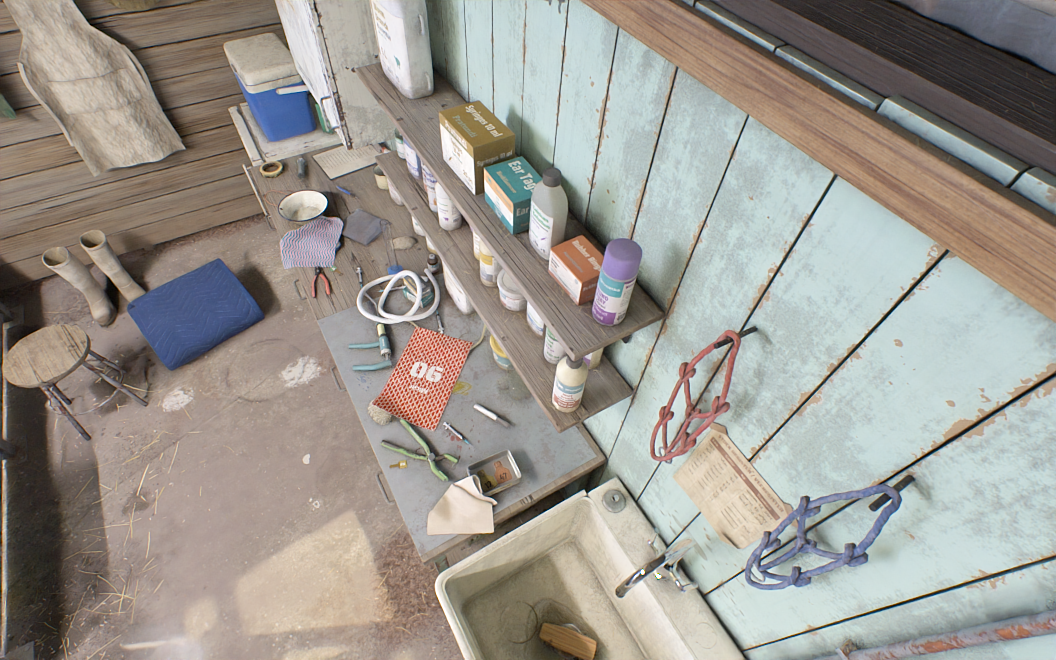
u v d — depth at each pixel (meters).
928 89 0.535
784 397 0.852
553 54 1.042
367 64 1.682
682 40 0.725
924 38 0.596
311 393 2.694
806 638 1.062
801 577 0.886
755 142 0.711
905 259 0.598
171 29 2.528
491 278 1.454
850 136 0.576
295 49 2.006
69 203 2.835
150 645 2.006
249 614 2.081
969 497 0.642
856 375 0.715
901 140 0.533
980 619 0.693
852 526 0.831
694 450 1.159
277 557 2.213
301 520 2.308
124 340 2.850
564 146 1.139
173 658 1.983
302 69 2.043
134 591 2.116
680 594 1.394
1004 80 0.542
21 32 2.217
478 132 1.178
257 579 2.159
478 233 1.183
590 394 1.284
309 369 2.781
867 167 0.573
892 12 0.637
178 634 2.032
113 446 2.483
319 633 2.051
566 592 1.670
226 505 2.336
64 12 2.237
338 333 1.870
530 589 1.672
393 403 1.698
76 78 2.407
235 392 2.682
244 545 2.237
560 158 1.174
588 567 1.718
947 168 0.507
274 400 2.662
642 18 0.773
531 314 1.351
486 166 1.199
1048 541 0.581
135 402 2.627
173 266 3.190
